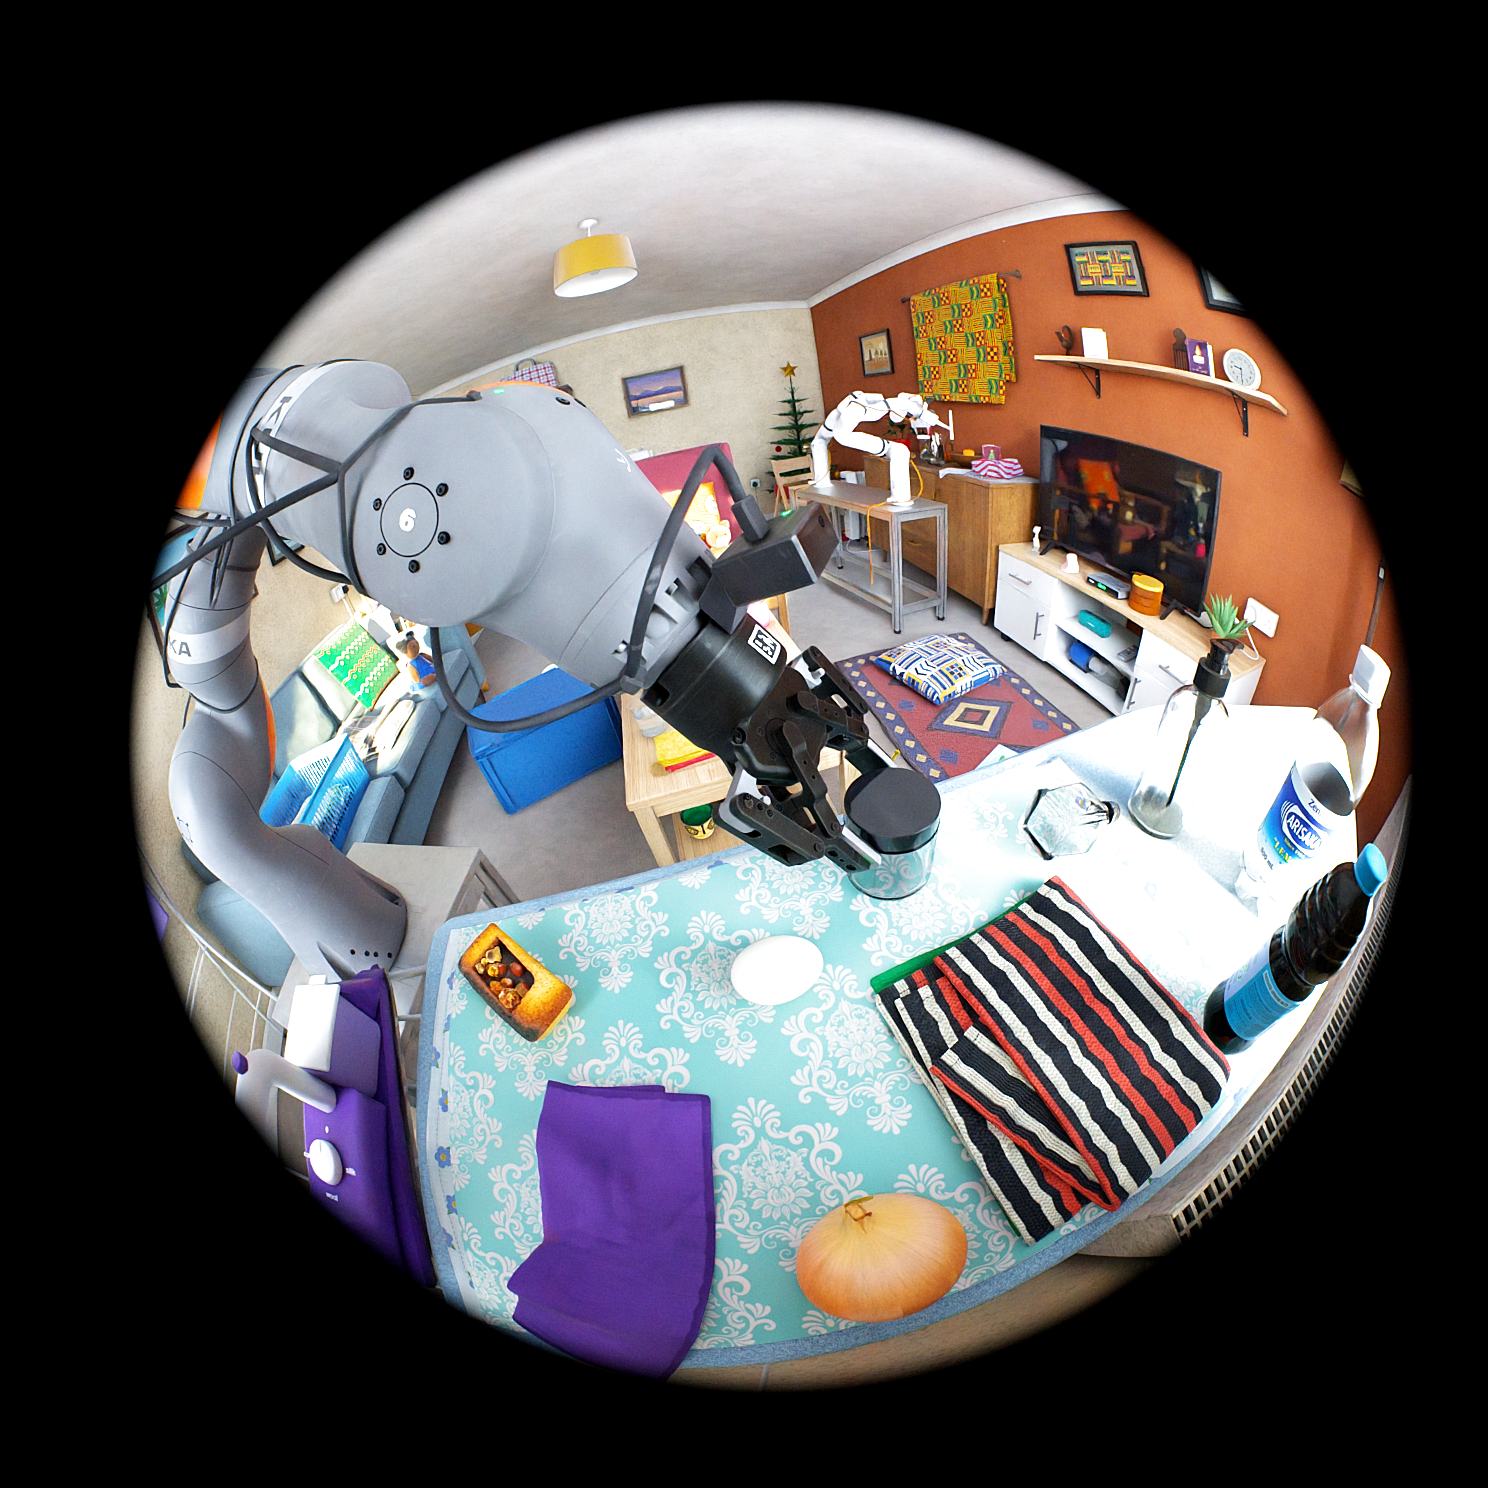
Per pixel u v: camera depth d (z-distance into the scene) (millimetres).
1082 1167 143
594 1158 190
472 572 160
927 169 784
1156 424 1208
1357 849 693
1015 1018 221
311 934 408
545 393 173
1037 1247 120
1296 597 880
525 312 2070
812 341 3745
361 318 934
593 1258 137
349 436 122
